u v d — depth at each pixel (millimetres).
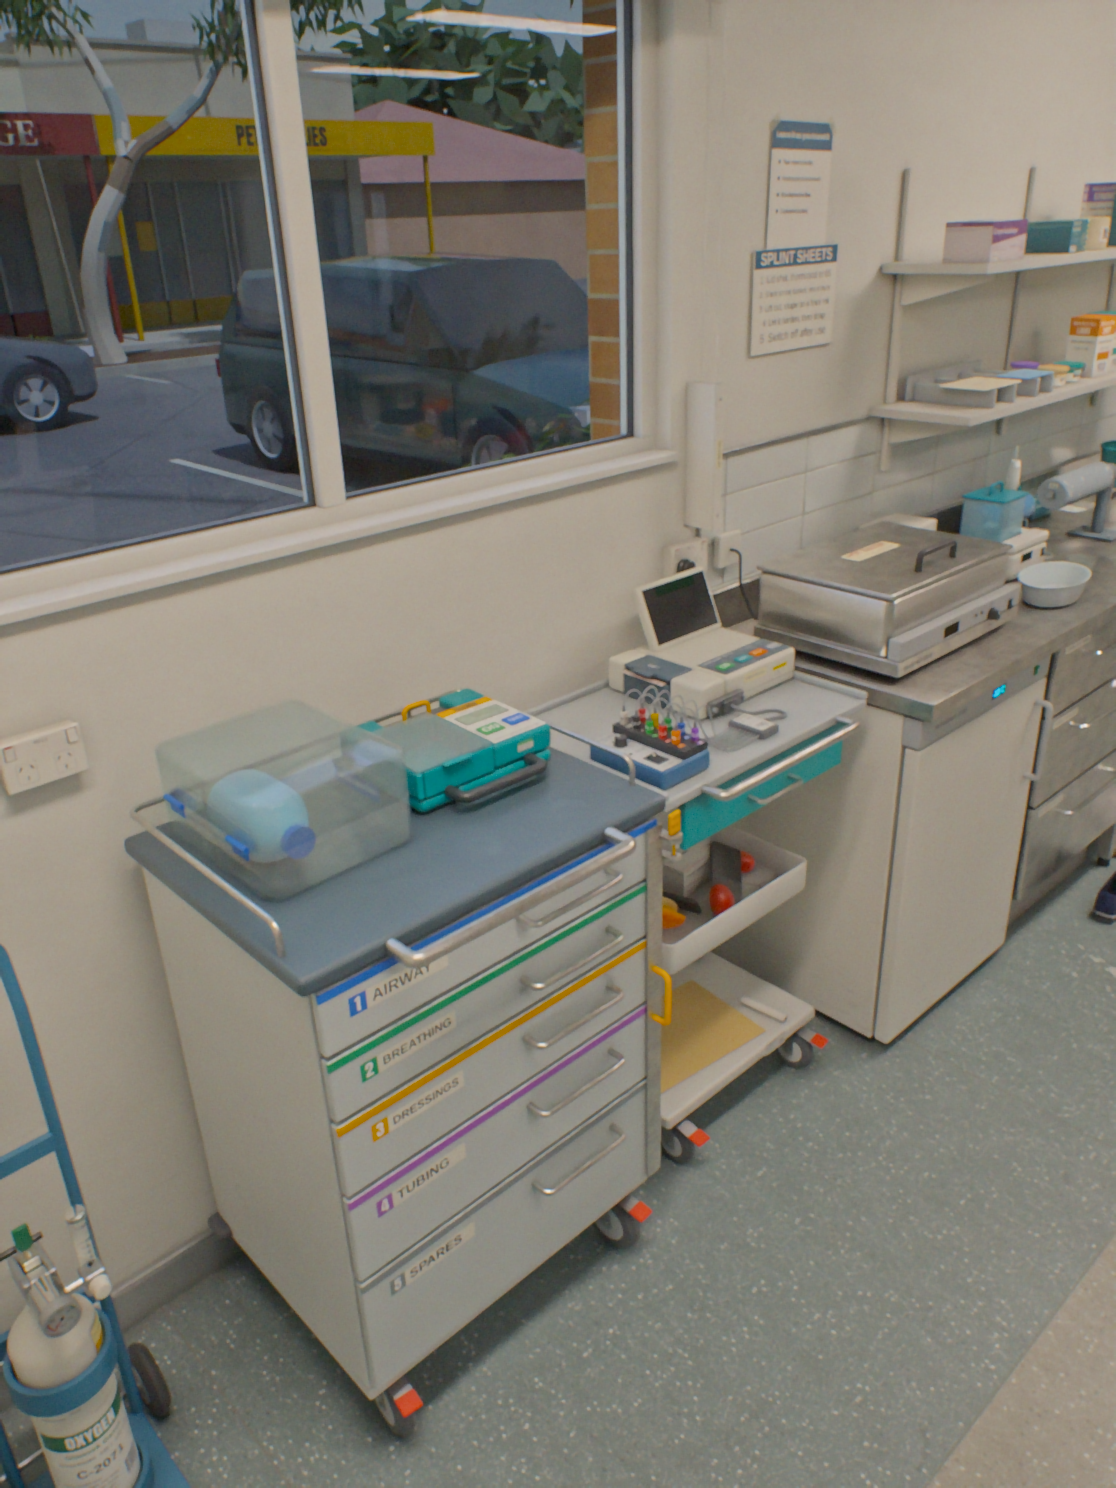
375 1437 1846
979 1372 1909
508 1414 1873
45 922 1720
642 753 1969
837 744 2238
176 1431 1868
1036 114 2959
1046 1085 2517
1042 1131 2394
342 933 1462
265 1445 1841
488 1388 1916
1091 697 2819
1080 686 2747
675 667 2244
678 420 2360
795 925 2695
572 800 1769
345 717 1994
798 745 2139
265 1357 1984
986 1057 2605
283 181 1682
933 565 2431
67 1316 1473
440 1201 1688
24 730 1613
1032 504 3295
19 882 1674
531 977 1682
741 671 2219
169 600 1706
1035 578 2823
